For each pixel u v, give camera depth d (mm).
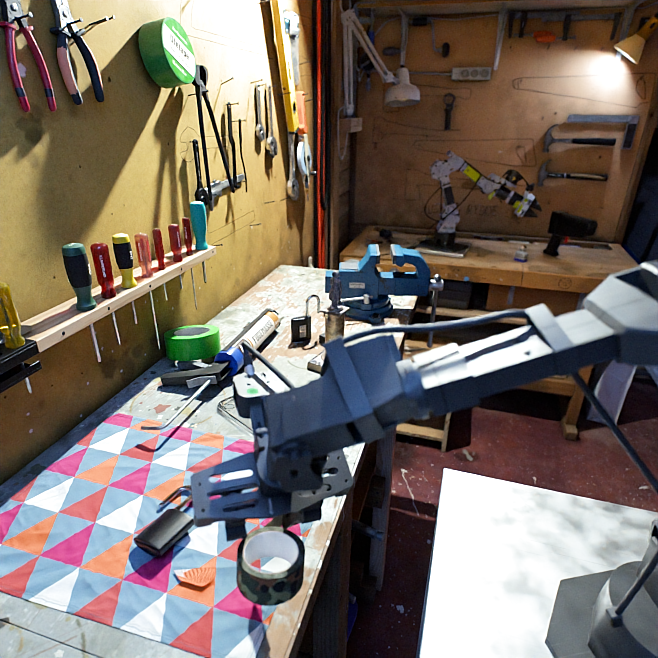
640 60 2188
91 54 725
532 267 2134
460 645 524
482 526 671
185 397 900
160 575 562
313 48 1650
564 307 2201
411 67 2471
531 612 558
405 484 2034
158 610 523
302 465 362
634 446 2267
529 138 2448
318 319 1226
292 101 1453
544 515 689
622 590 495
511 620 549
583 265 2164
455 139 2551
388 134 2639
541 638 531
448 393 330
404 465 2140
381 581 1569
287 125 1494
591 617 544
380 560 1528
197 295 1148
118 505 659
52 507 655
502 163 2532
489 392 333
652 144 4532
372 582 1542
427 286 1226
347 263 1256
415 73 2472
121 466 728
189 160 1042
